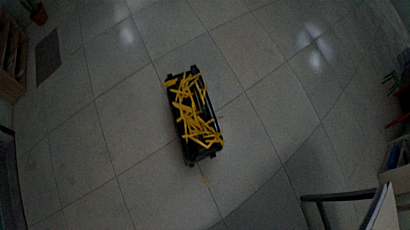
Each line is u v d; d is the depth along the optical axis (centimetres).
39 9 164.9
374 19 178.8
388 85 133.8
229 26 158.7
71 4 185.7
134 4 173.7
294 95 134.6
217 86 139.4
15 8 153.9
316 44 152.5
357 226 90.8
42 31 176.0
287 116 129.2
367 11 183.9
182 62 147.4
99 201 114.8
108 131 131.3
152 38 156.9
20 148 128.1
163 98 137.9
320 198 84.5
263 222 106.0
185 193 115.8
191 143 93.4
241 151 122.9
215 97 136.6
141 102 137.7
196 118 95.7
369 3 195.1
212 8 166.9
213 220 109.2
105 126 132.7
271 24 159.8
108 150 126.7
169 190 116.8
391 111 121.3
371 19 177.4
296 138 123.1
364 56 148.9
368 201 95.7
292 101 133.0
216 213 110.6
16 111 141.4
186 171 120.5
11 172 120.2
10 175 119.1
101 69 149.4
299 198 108.4
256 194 112.7
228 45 151.6
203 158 114.2
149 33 159.1
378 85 134.5
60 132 132.3
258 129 127.3
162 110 134.9
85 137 130.3
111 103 138.5
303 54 148.0
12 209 108.3
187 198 114.7
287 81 139.0
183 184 117.8
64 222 108.7
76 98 141.7
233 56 147.9
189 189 116.6
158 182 118.8
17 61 158.9
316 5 173.7
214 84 140.1
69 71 151.4
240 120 130.1
